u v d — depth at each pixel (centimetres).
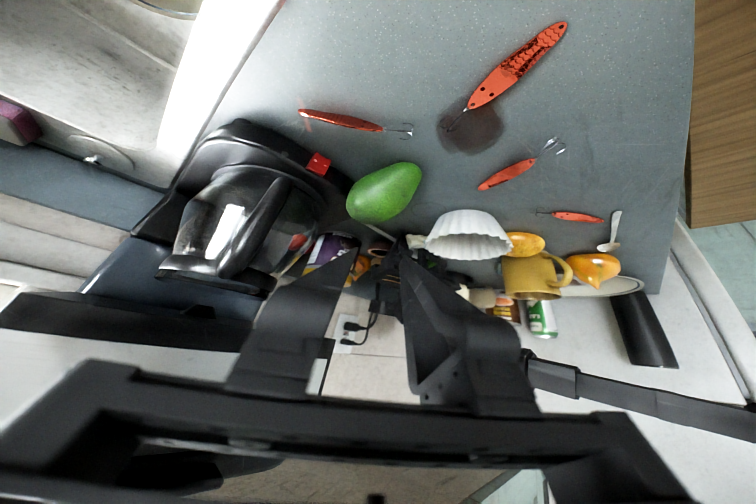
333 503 27.2
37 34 25.9
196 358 14.2
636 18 11.7
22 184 30.0
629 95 15.6
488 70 15.8
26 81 24.7
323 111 21.1
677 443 41.2
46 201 31.2
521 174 24.8
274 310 6.6
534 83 16.1
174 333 13.9
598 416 6.1
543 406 58.1
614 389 16.1
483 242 36.8
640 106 16.1
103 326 11.9
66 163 33.8
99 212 35.0
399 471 36.8
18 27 24.8
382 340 69.3
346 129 22.7
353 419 5.0
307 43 15.8
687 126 16.8
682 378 46.1
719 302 48.8
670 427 43.1
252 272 20.8
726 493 34.4
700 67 16.8
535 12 12.4
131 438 5.3
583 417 6.3
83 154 31.7
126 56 32.3
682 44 12.3
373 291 70.2
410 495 30.7
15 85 24.0
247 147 21.7
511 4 12.2
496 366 7.0
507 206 30.6
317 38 15.5
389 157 25.5
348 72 17.4
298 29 15.1
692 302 51.7
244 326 17.8
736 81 17.0
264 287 21.8
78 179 34.3
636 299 52.1
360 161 26.7
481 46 14.5
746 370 41.0
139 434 5.3
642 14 11.5
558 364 19.8
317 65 17.2
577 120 18.1
